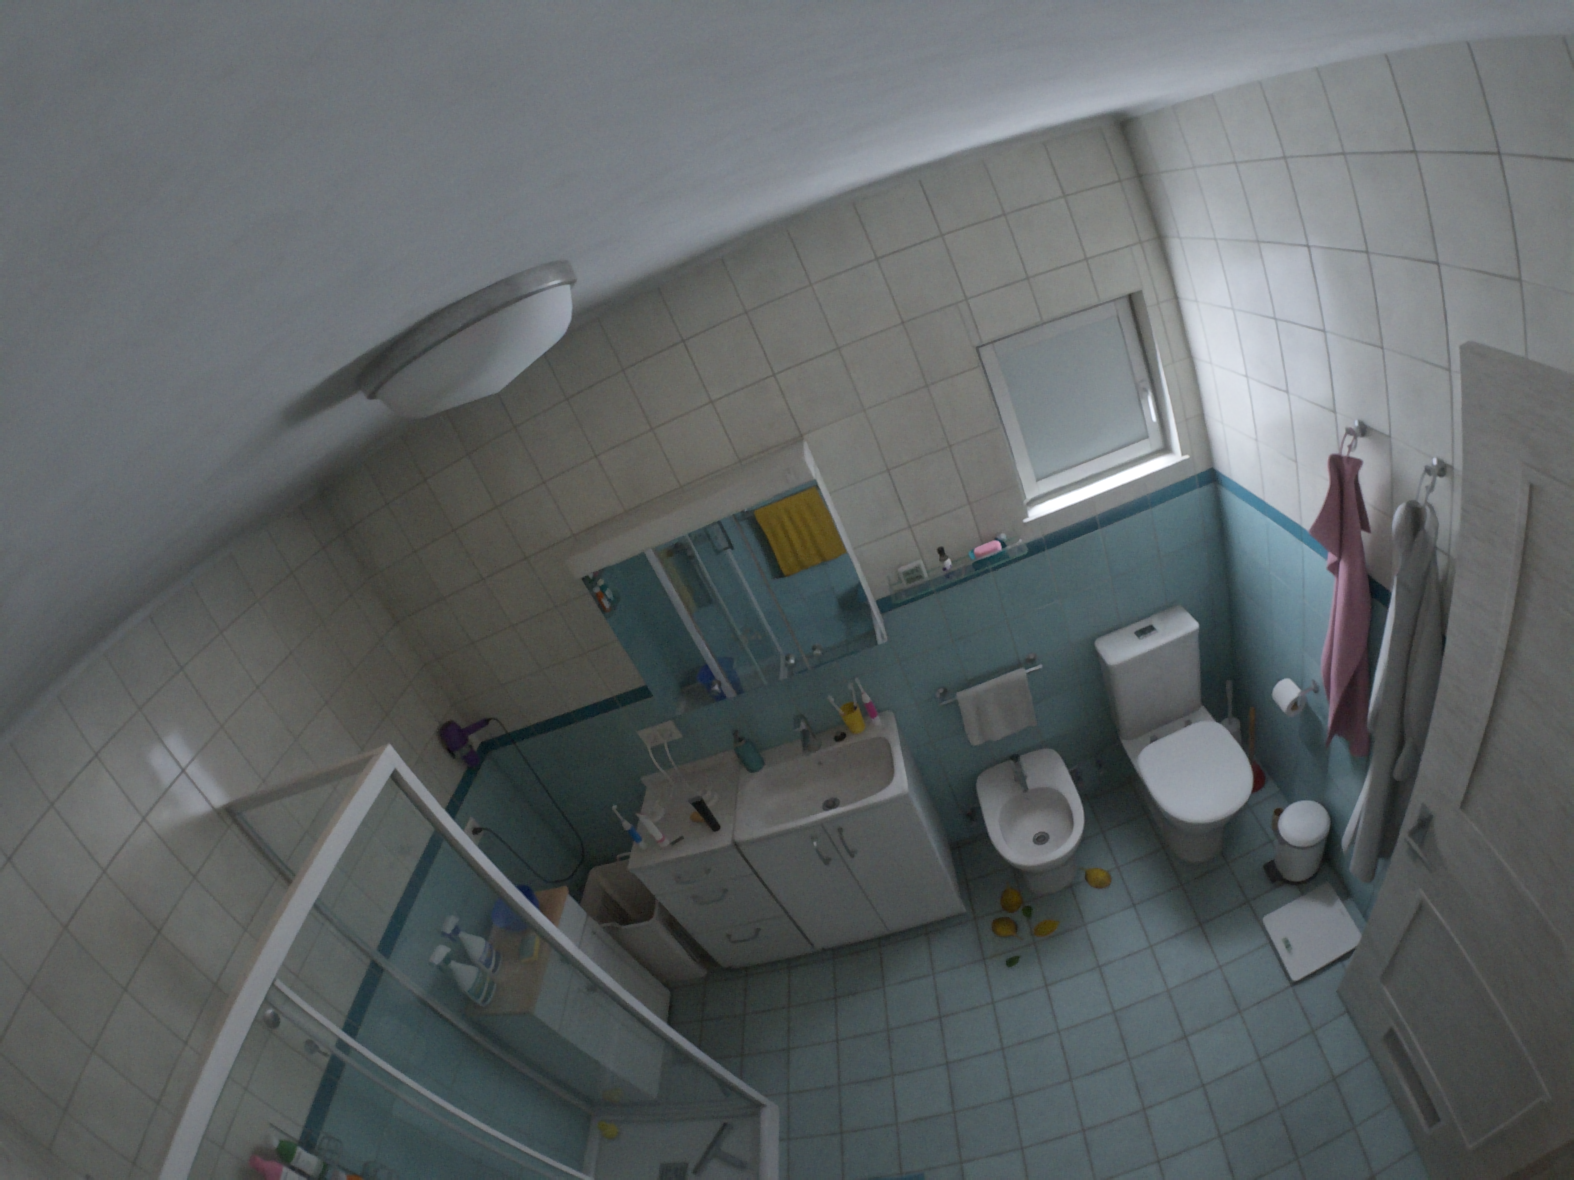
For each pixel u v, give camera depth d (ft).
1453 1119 2.168
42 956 1.831
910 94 1.956
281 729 5.295
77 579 1.427
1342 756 5.387
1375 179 2.584
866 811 6.977
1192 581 7.470
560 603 7.510
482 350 2.260
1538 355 1.866
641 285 5.989
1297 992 4.941
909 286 6.096
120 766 3.314
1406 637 3.583
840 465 6.863
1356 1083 3.658
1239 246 4.497
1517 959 1.929
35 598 1.117
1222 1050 4.892
